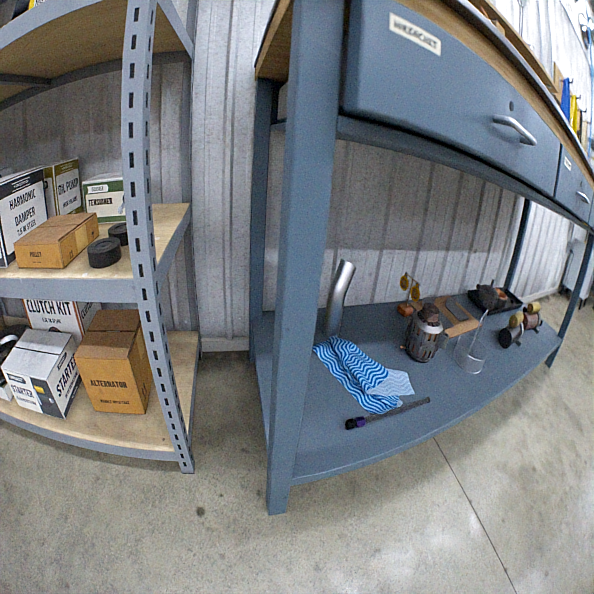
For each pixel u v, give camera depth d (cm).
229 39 67.4
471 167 30.5
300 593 37.7
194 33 60.6
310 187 27.3
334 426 60.2
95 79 61.1
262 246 86.4
